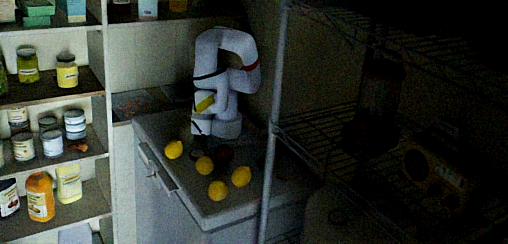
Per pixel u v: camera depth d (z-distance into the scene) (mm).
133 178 2121
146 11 1912
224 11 2160
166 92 2297
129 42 2205
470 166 956
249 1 2117
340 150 1711
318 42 1735
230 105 1821
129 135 2031
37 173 1945
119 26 1835
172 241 1738
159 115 2011
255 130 1976
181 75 2430
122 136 2013
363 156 1570
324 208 1329
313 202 1364
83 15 1799
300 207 1675
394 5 979
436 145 1003
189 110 2083
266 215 1398
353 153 1611
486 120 1197
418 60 1355
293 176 1690
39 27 1691
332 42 1668
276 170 1715
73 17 1778
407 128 1397
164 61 2345
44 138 1890
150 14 1923
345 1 1077
